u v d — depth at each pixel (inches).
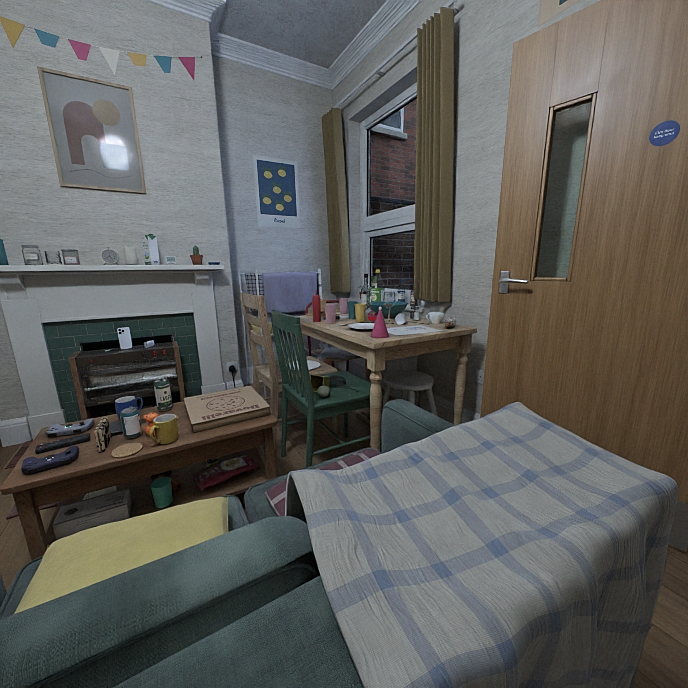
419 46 74.89
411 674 9.86
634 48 43.58
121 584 11.79
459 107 74.66
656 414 48.06
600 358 52.03
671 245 44.07
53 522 49.07
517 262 58.88
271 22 91.81
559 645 12.70
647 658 35.38
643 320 47.45
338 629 11.72
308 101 116.08
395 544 14.78
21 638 10.06
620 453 52.09
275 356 128.39
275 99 110.45
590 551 14.40
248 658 10.87
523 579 13.03
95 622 10.65
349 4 85.91
